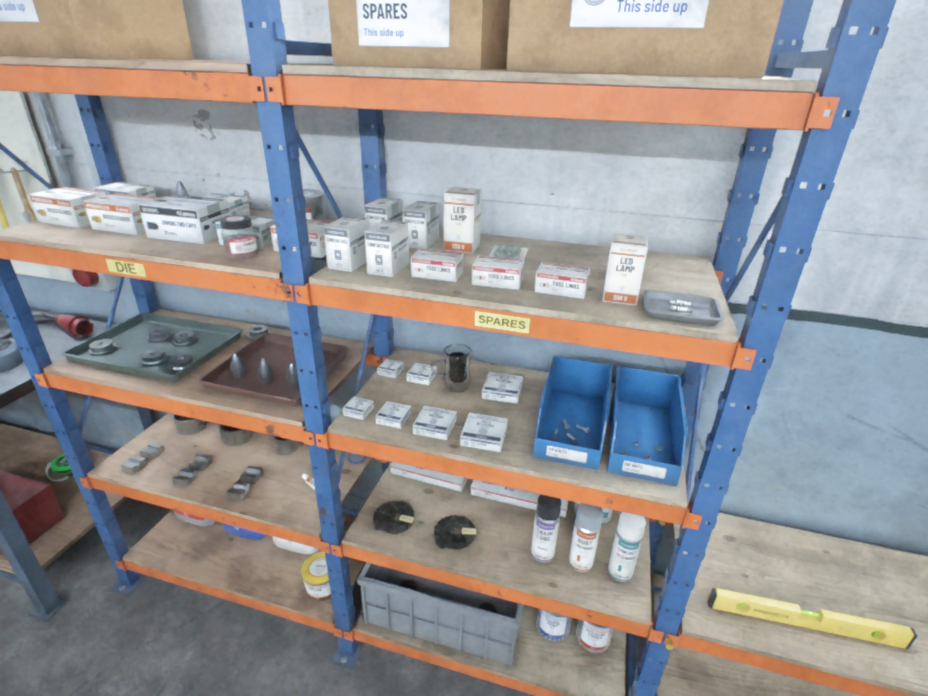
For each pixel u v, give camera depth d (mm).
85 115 1571
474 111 874
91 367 1532
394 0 928
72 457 1687
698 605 1342
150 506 2336
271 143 998
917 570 1452
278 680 1697
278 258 1216
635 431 1316
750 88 754
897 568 1456
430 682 1702
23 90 1105
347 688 1680
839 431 1427
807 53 867
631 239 1000
